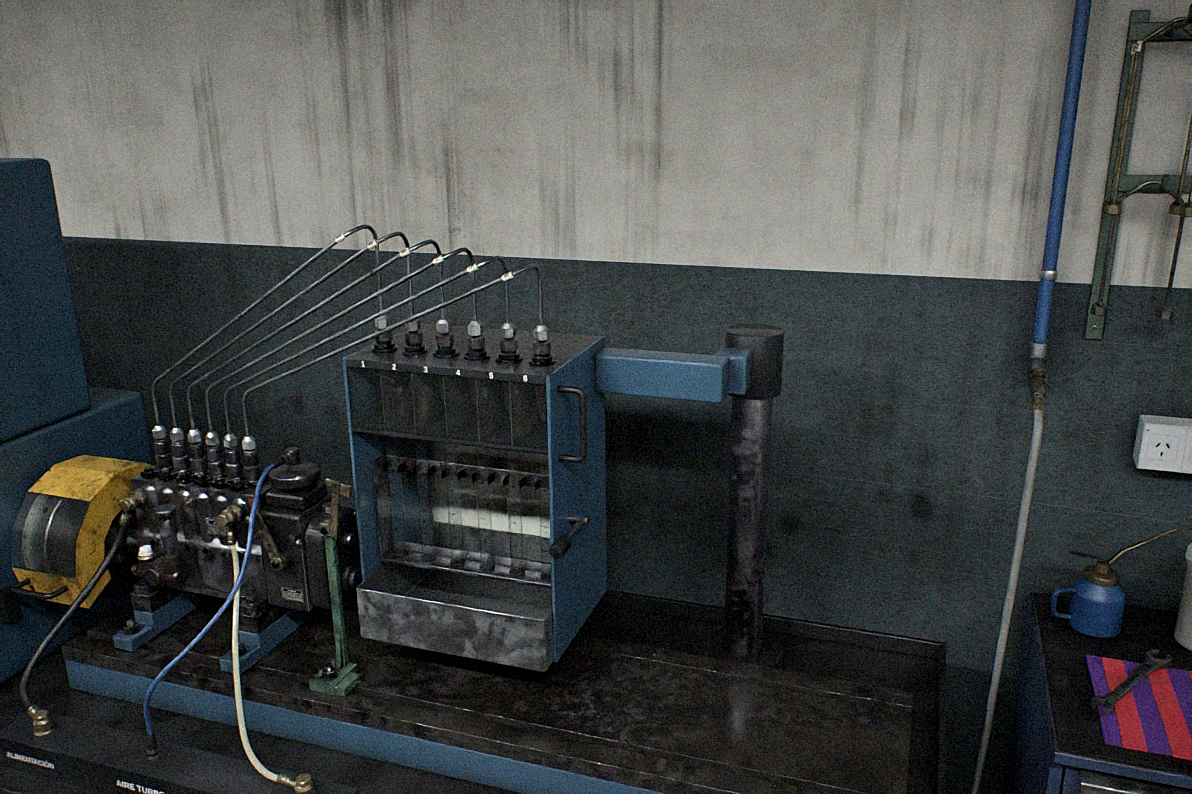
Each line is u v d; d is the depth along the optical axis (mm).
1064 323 1621
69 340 1713
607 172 1803
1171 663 1529
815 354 1773
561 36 1759
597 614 1850
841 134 1651
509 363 1375
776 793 1260
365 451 1486
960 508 1766
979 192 1606
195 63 2024
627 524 2001
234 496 1544
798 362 1787
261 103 2000
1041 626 1638
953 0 1540
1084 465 1675
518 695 1470
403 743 1427
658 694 1468
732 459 1583
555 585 1407
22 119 2215
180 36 2018
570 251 1871
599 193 1819
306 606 1546
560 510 1399
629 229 1820
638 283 1845
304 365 1463
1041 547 1738
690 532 1959
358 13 1875
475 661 1559
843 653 1713
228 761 1378
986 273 1638
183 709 1562
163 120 2091
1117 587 1592
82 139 2175
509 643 1424
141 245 2206
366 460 1491
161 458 1612
